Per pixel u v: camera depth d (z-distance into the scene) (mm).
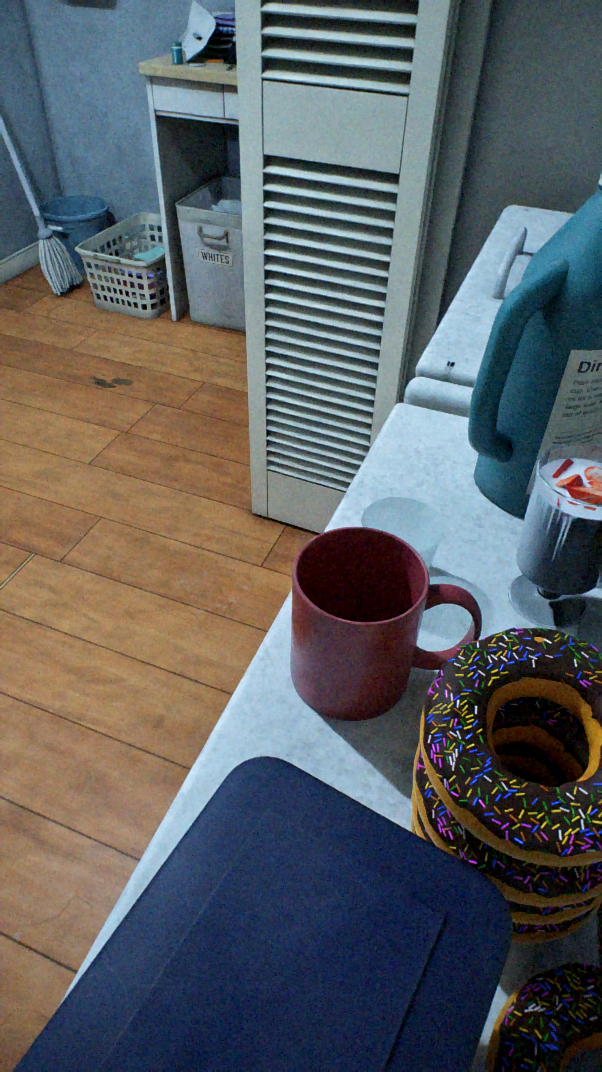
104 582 1758
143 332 2764
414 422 695
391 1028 234
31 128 3004
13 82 2849
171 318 2861
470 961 250
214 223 2515
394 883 270
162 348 2670
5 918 1179
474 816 277
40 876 1230
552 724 327
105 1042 230
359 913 260
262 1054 228
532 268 487
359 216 1314
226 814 288
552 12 1118
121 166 3080
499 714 332
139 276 2968
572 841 263
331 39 1142
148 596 1727
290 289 1484
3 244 3034
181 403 2385
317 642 398
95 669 1561
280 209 1363
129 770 1383
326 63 1170
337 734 433
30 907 1192
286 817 288
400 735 433
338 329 1494
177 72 2186
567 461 464
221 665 1577
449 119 1224
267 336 1560
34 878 1228
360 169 1275
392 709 447
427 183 1234
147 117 2896
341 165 1264
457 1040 233
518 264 990
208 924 256
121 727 1454
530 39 1150
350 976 245
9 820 1303
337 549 441
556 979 310
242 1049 229
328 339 1522
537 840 266
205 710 1489
